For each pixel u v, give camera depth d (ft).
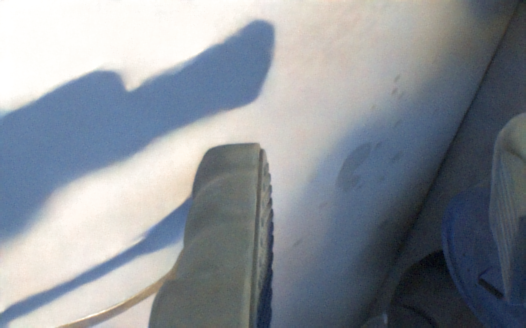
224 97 1.280
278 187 1.656
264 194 0.736
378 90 1.597
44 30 0.935
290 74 1.349
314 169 1.696
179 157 1.335
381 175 1.961
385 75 1.565
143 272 1.575
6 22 0.890
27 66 0.963
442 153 2.113
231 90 1.277
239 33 1.175
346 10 1.302
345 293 2.557
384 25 1.415
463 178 2.119
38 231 1.245
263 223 0.677
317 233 1.994
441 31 1.568
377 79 1.557
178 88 1.187
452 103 1.889
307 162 1.649
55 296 1.433
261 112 1.386
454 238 1.724
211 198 0.695
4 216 1.161
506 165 0.725
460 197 1.618
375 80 1.556
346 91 1.517
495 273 1.642
